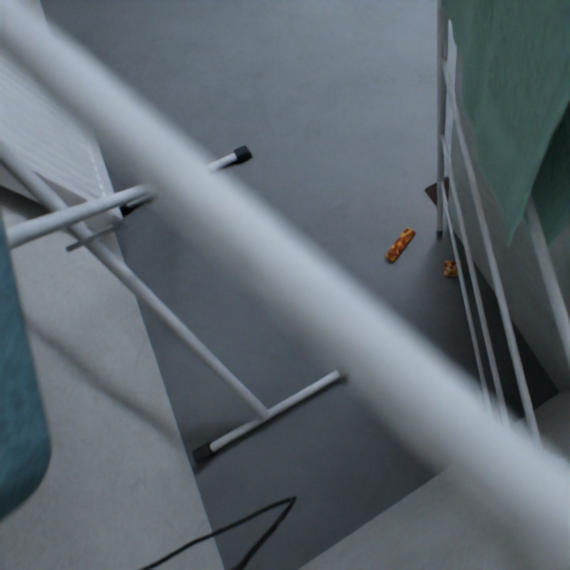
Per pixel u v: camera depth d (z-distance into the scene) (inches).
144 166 3.75
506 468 2.86
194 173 3.73
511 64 8.64
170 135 4.03
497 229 33.81
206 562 34.33
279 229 3.68
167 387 41.29
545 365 41.41
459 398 3.08
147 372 39.91
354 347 3.16
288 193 49.63
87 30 58.75
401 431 40.20
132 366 38.31
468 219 40.18
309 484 38.39
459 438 2.93
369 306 3.45
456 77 26.22
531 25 7.25
